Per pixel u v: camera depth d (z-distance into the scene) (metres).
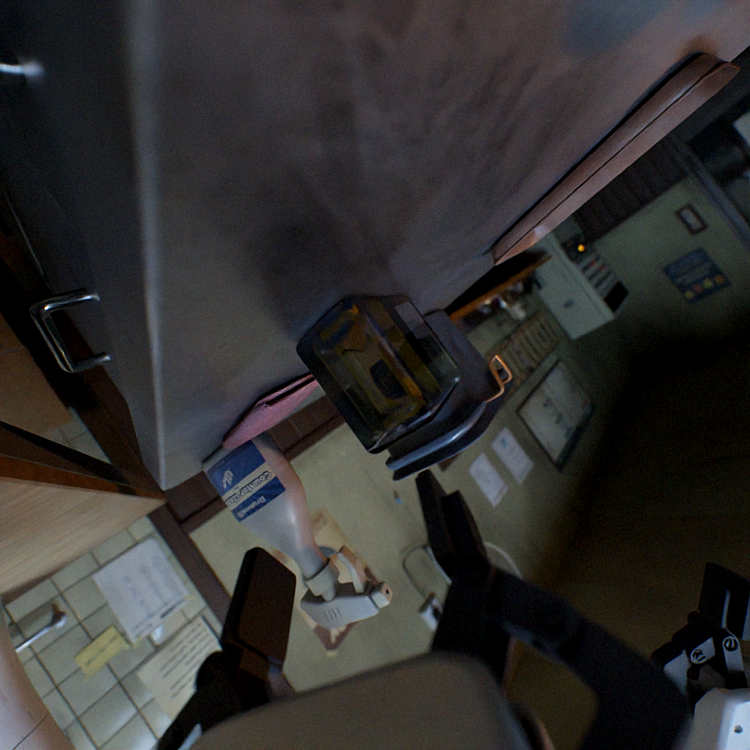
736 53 0.251
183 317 0.100
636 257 3.262
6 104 0.165
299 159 0.075
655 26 0.127
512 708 0.101
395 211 0.127
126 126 0.052
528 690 1.461
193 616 1.098
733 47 0.230
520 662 1.598
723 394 2.397
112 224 0.078
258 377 0.209
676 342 3.350
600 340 3.341
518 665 1.591
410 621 1.424
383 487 1.599
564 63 0.110
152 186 0.060
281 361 0.209
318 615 0.360
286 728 0.088
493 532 1.811
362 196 0.104
